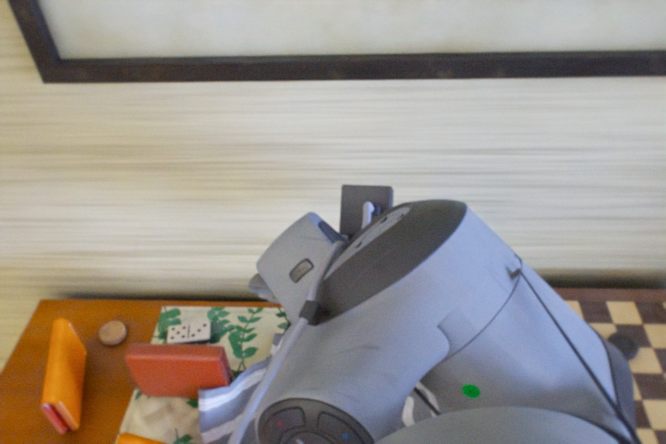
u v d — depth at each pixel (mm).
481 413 135
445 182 651
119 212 710
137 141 635
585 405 299
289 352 313
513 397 309
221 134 622
